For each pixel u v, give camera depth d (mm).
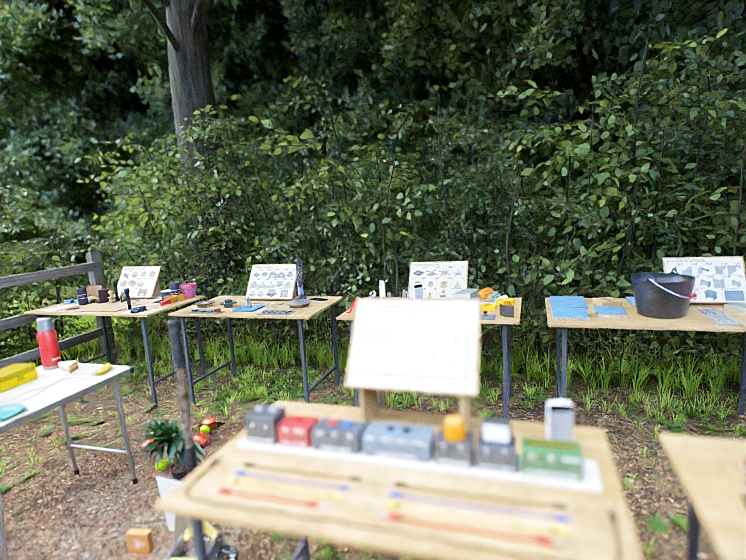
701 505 1175
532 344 4147
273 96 8284
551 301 3277
